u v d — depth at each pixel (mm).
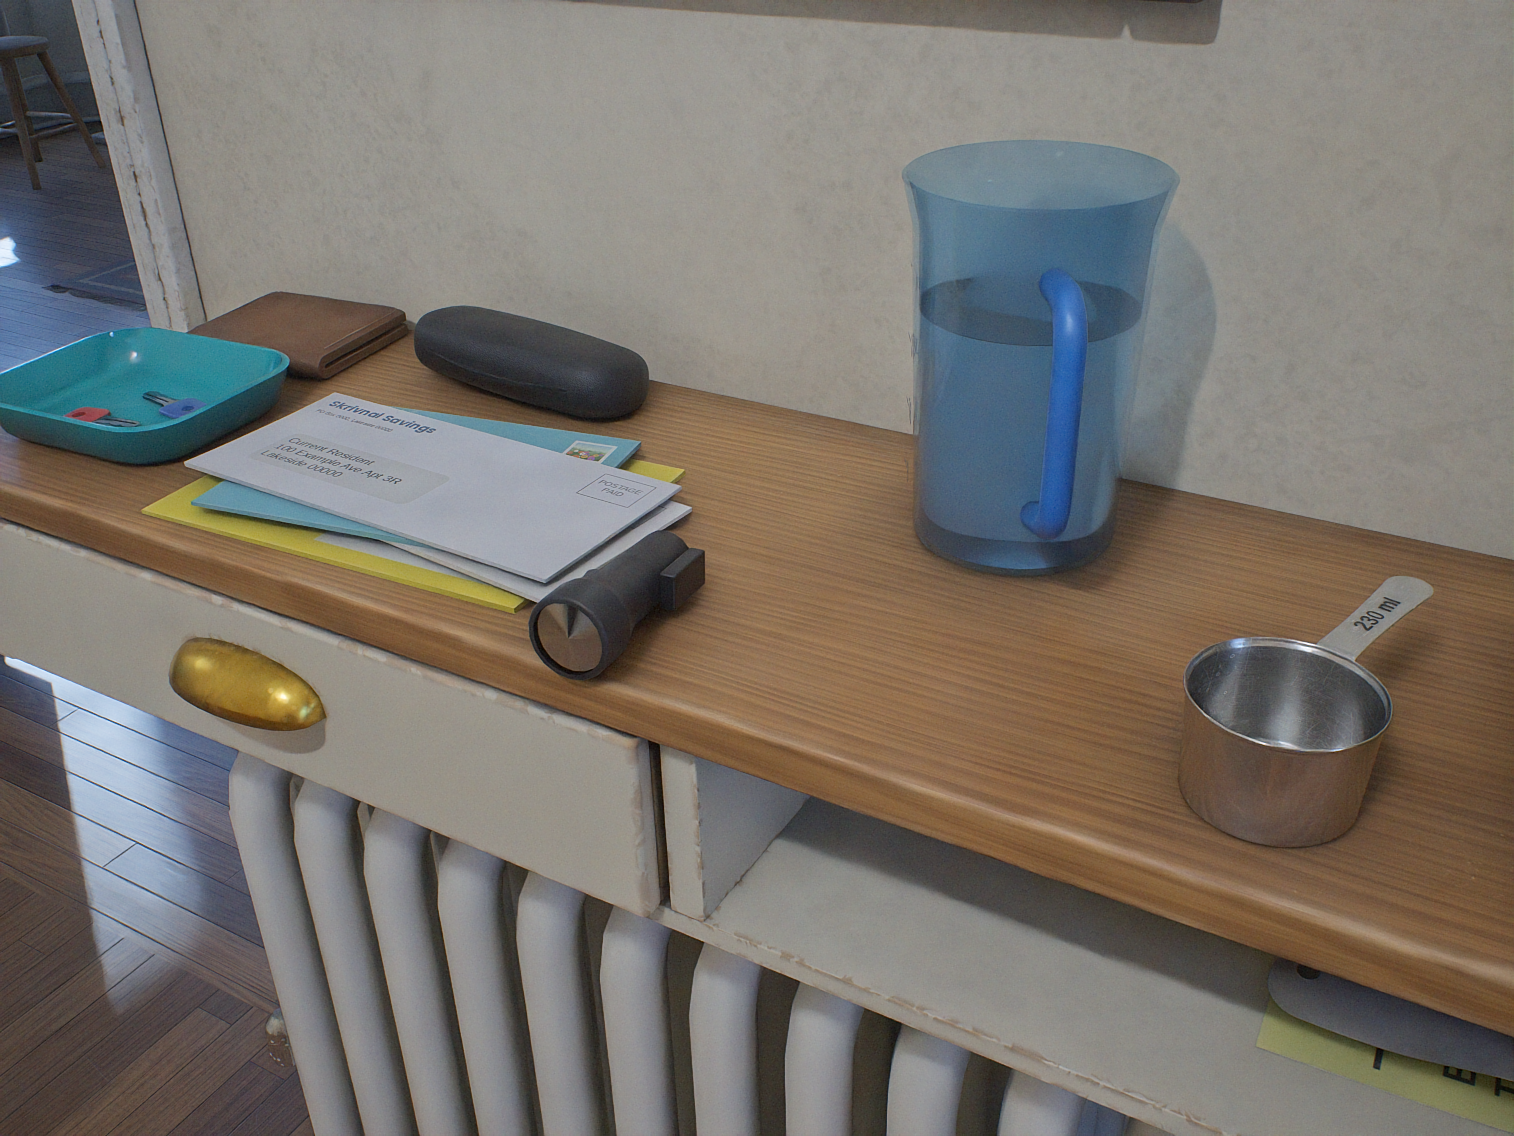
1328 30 593
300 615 668
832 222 752
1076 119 663
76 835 1943
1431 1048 532
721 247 794
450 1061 999
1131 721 549
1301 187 626
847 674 581
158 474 761
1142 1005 592
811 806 709
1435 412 640
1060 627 608
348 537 689
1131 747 535
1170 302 679
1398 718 546
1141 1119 556
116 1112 1541
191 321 1038
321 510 696
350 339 883
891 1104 752
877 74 702
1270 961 612
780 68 727
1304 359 659
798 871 668
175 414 814
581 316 868
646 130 785
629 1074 860
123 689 786
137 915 1805
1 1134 1520
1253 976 605
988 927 634
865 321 768
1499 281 603
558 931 849
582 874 646
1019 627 609
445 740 654
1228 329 671
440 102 849
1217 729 475
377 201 911
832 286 769
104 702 2217
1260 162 630
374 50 857
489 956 901
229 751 2099
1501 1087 550
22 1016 1663
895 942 627
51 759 2093
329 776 718
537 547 654
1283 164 626
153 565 714
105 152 5371
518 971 1097
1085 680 573
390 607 636
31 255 4260
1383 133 600
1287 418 675
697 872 626
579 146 812
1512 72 567
